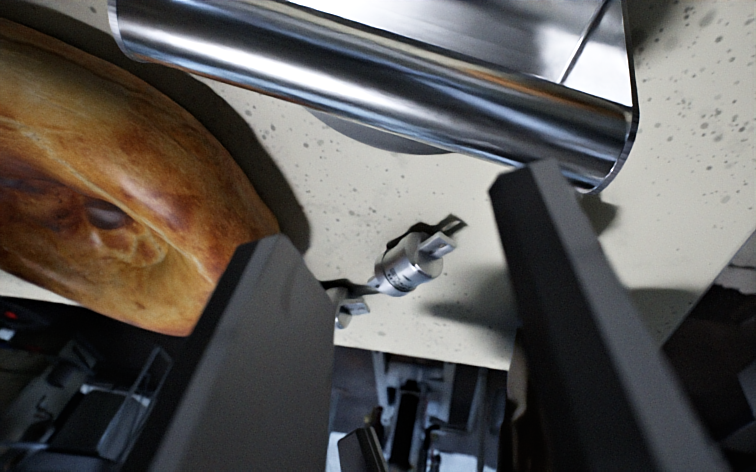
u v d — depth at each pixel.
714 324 1.670
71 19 0.195
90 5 0.188
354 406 2.898
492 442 2.931
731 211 0.207
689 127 0.181
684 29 0.155
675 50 0.161
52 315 2.401
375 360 2.179
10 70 0.179
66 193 0.256
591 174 0.117
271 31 0.108
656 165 0.197
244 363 0.050
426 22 0.167
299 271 0.069
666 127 0.183
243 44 0.108
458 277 0.280
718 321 1.652
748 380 1.796
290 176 0.241
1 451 2.531
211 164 0.205
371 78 0.110
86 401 3.014
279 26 0.108
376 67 0.109
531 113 0.111
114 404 2.992
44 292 0.403
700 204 0.207
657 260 0.239
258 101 0.209
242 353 0.050
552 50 0.167
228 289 0.058
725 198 0.203
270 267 0.061
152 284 0.287
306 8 0.112
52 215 0.264
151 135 0.191
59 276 0.298
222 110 0.217
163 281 0.282
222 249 0.222
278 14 0.109
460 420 2.755
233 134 0.227
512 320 0.303
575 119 0.111
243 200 0.222
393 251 0.250
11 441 2.369
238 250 0.066
